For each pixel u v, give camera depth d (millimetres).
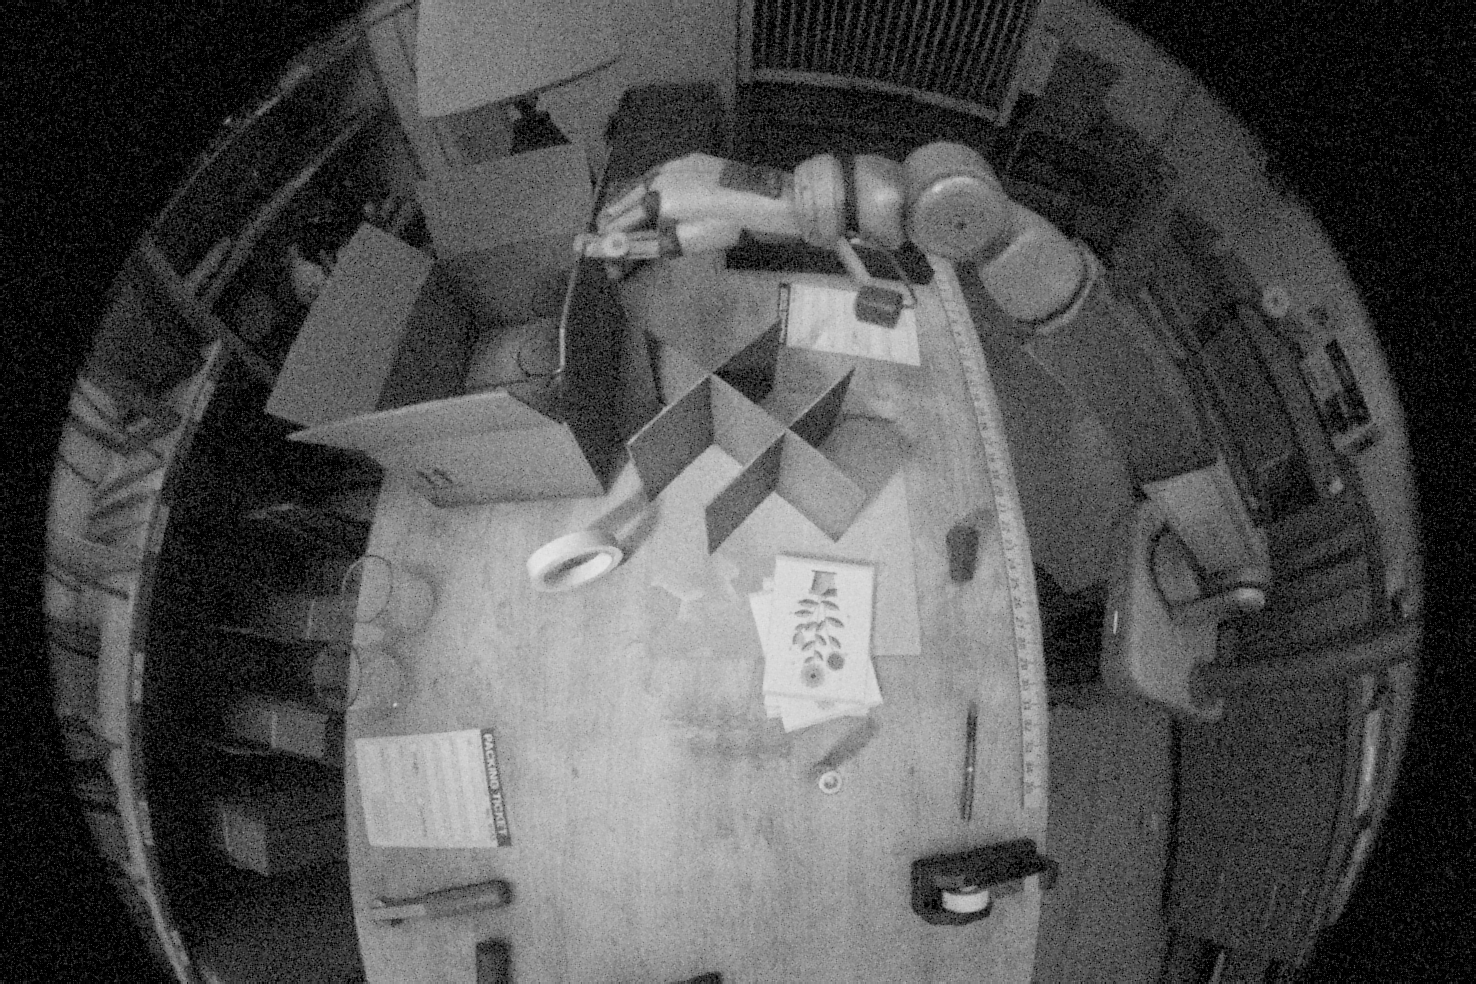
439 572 535
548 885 449
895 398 604
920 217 217
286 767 1043
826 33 1049
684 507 555
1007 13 570
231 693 811
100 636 386
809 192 225
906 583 536
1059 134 1080
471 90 313
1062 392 1695
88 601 400
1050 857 1248
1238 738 970
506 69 302
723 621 523
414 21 529
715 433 548
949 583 541
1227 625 549
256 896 694
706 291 648
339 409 372
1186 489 342
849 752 492
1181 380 295
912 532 555
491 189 407
